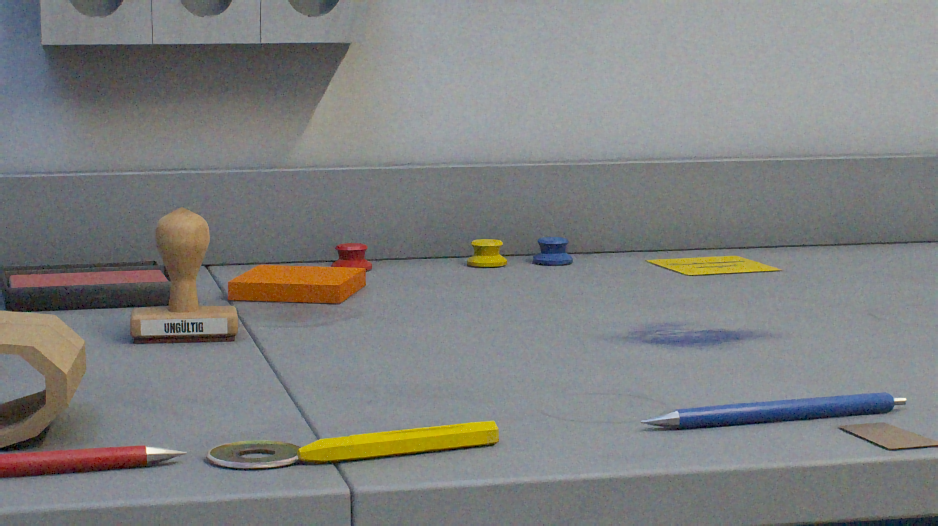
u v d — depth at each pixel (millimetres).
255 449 890
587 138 1514
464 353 1120
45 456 851
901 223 1561
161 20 1376
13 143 1417
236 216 1441
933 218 1567
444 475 853
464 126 1490
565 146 1510
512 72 1493
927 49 1567
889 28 1557
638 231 1513
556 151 1509
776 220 1537
